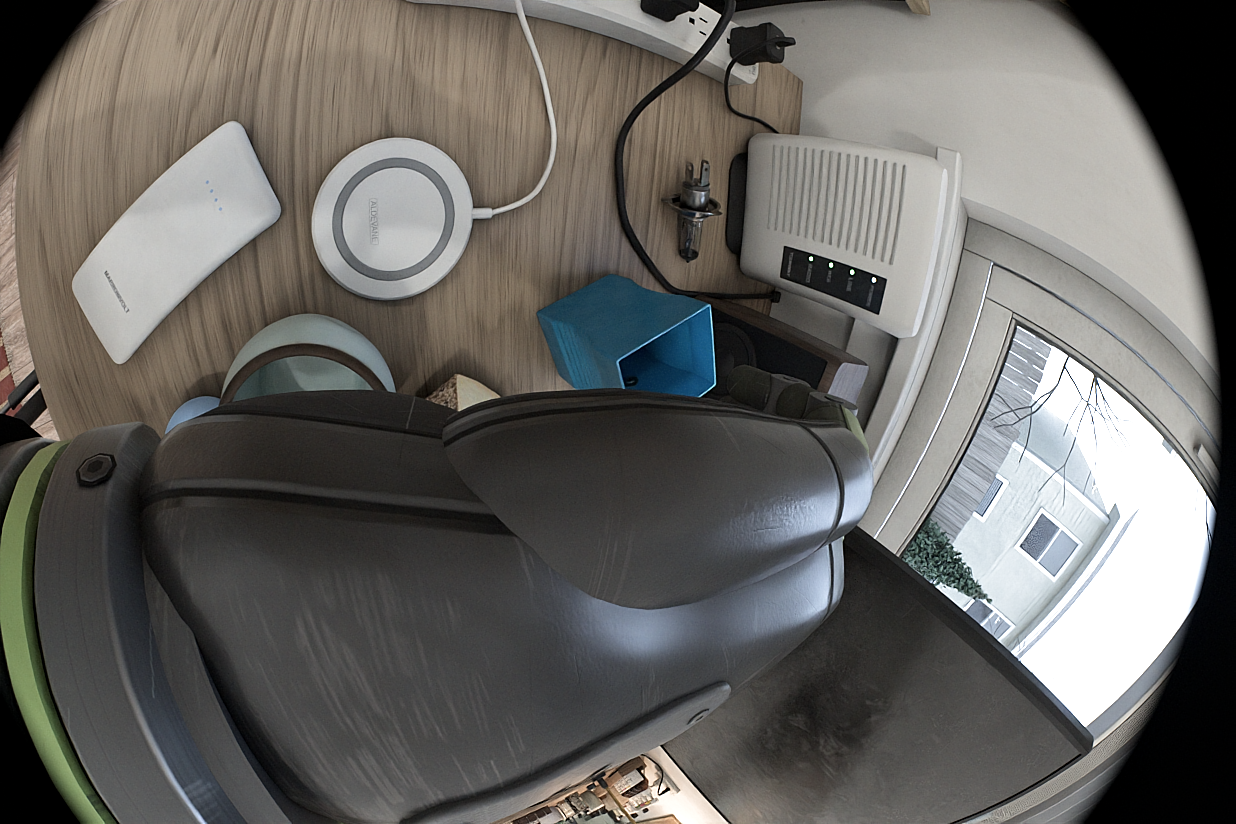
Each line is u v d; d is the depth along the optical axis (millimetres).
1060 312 184
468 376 271
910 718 157
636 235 286
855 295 254
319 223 163
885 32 178
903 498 419
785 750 266
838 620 217
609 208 262
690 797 879
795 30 261
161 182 90
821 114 297
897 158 176
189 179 101
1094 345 148
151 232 99
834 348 289
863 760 187
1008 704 91
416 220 193
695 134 262
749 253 332
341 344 147
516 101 189
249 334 172
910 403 356
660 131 247
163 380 145
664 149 257
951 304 311
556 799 843
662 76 221
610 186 253
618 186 252
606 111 220
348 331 160
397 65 142
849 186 220
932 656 150
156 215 97
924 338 270
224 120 104
